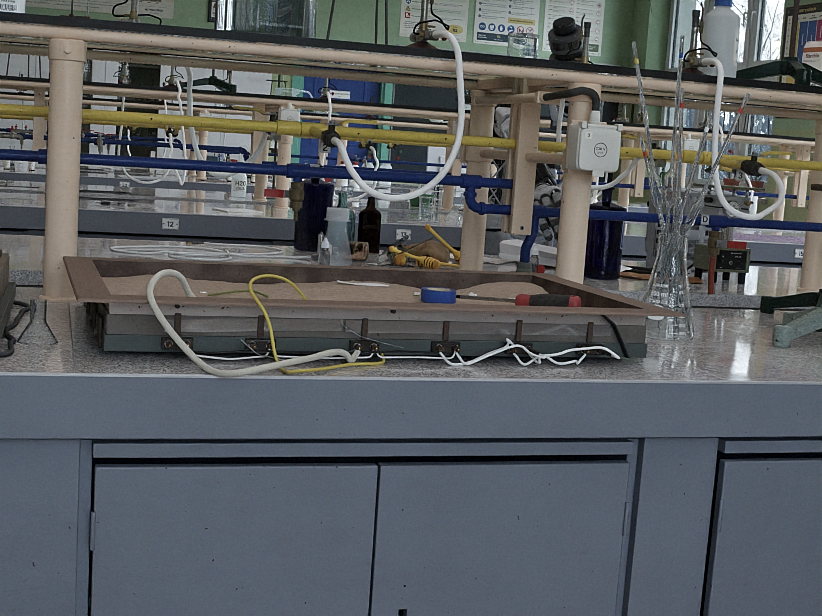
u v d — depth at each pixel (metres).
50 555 1.538
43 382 1.481
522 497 1.709
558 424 1.681
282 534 1.620
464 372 1.676
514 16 11.917
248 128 2.431
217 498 1.588
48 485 1.525
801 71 2.465
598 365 1.806
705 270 3.588
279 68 2.719
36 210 4.385
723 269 3.220
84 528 1.564
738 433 1.763
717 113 2.335
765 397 1.767
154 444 1.555
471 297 1.983
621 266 3.321
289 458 2.149
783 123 9.684
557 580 1.744
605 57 12.246
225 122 2.415
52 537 1.536
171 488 1.569
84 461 1.552
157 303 1.581
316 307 1.646
